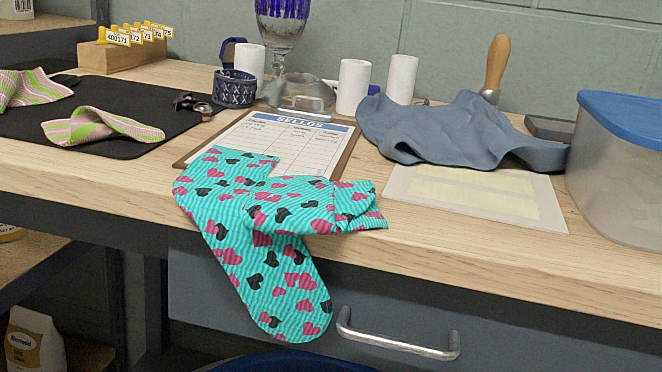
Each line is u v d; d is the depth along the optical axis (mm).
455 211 481
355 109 748
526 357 463
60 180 467
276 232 412
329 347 504
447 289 455
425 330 475
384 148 597
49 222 549
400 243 420
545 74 885
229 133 603
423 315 469
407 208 478
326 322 465
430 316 468
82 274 1260
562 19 850
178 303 523
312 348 509
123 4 995
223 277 500
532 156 584
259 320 461
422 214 470
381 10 902
